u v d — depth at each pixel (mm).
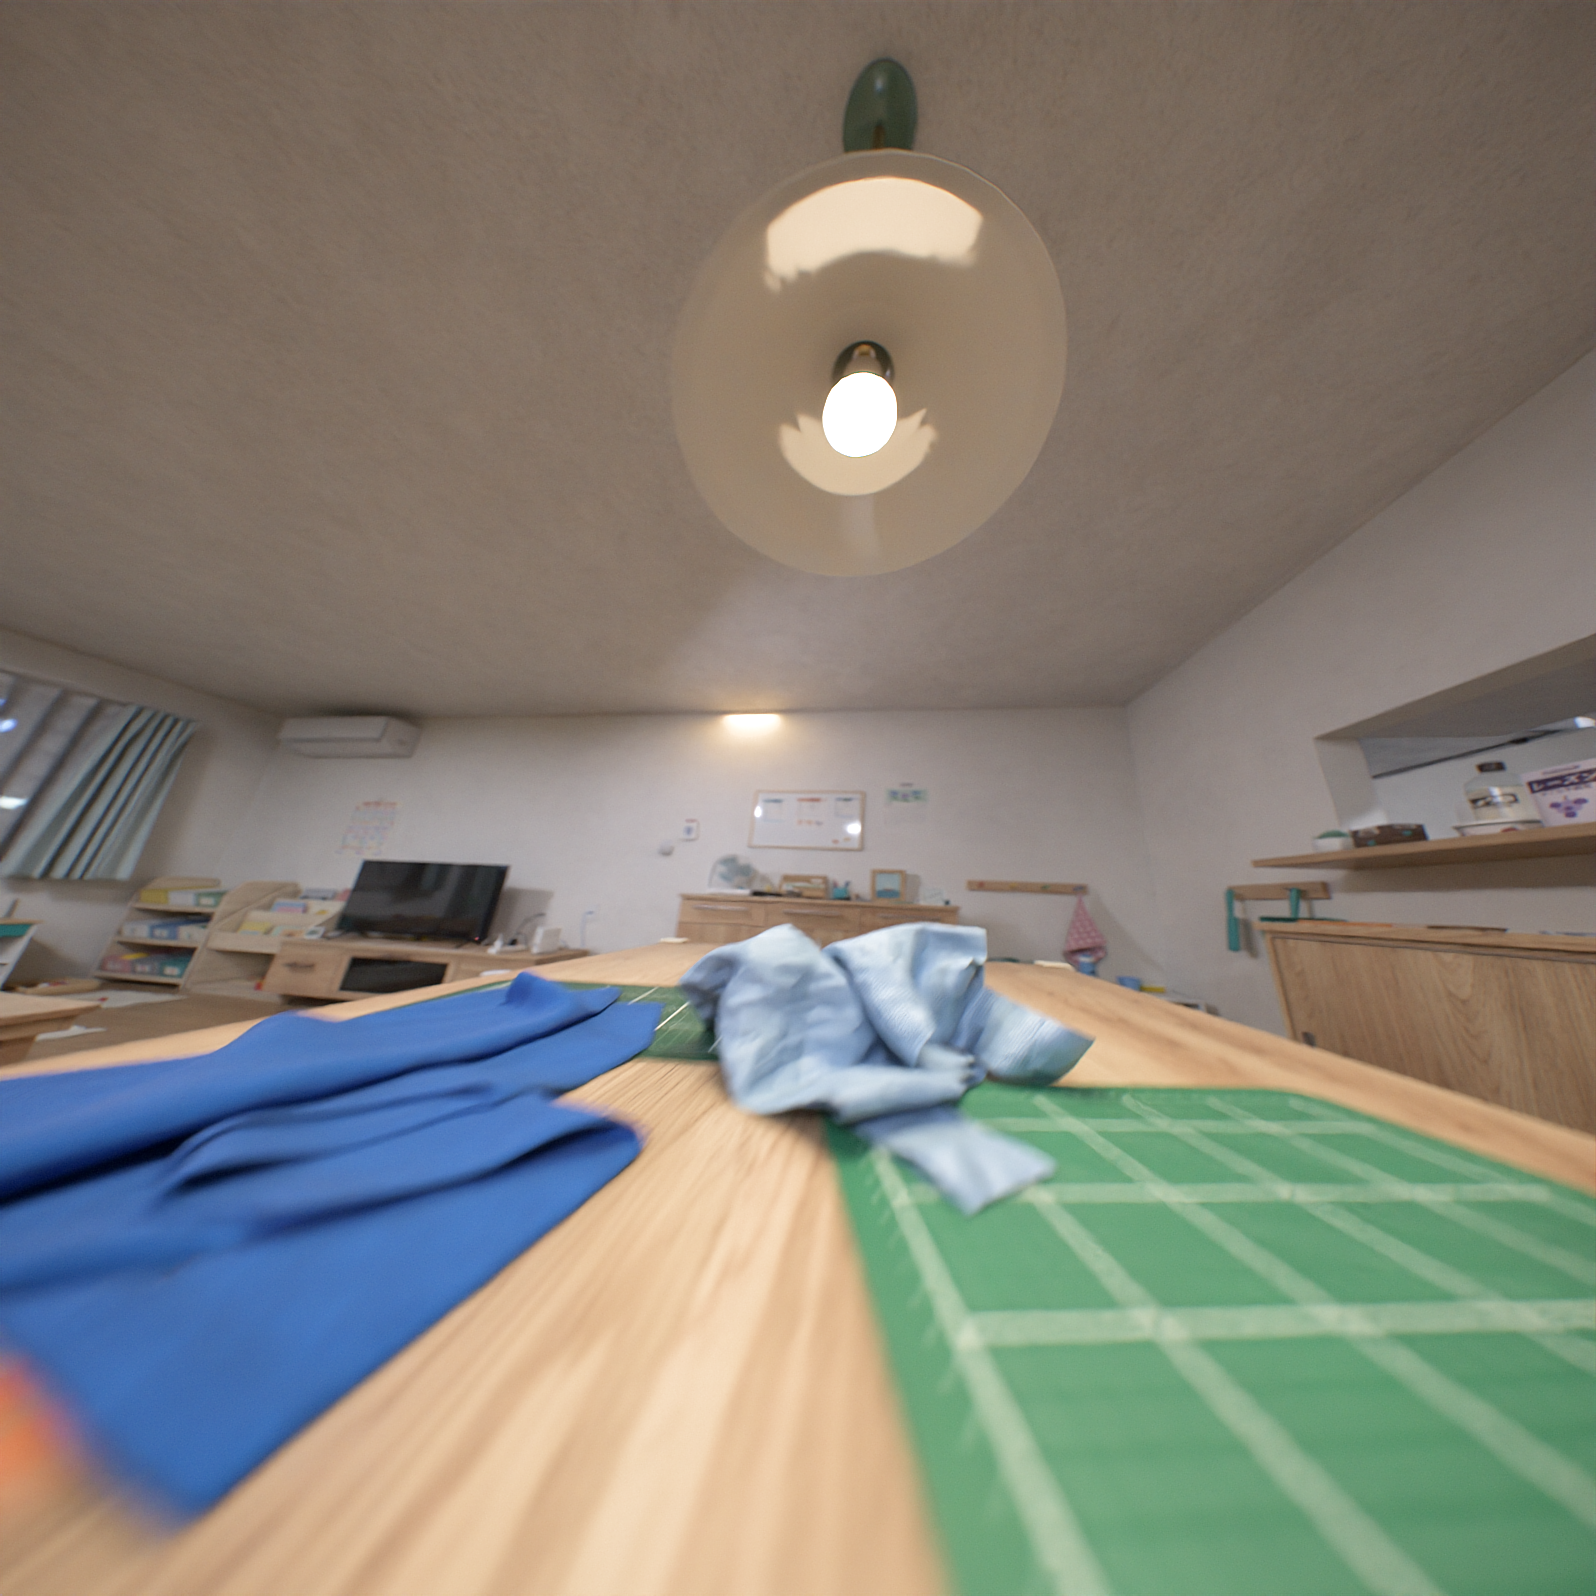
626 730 2822
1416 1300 119
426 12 590
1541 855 873
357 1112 182
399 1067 210
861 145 665
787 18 583
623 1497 75
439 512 1383
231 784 2960
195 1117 155
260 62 632
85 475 1311
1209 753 1798
